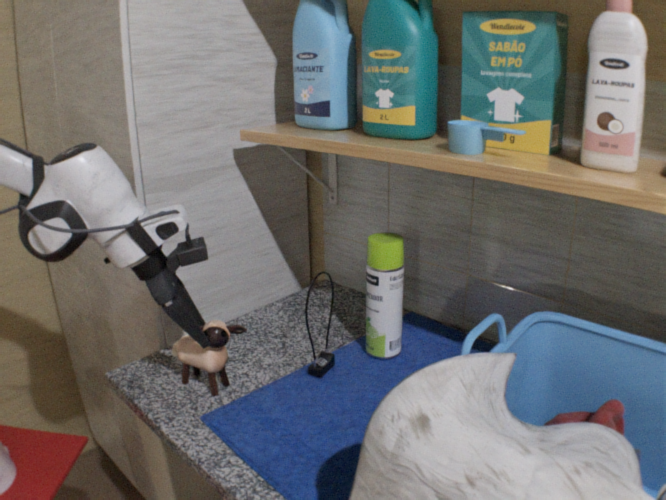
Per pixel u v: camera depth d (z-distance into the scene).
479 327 0.552
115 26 0.854
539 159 0.684
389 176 1.092
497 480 0.383
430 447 0.427
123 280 1.105
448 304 1.067
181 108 0.969
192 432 0.765
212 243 1.095
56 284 1.569
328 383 0.883
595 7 0.710
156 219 0.722
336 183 1.195
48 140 1.277
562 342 0.664
